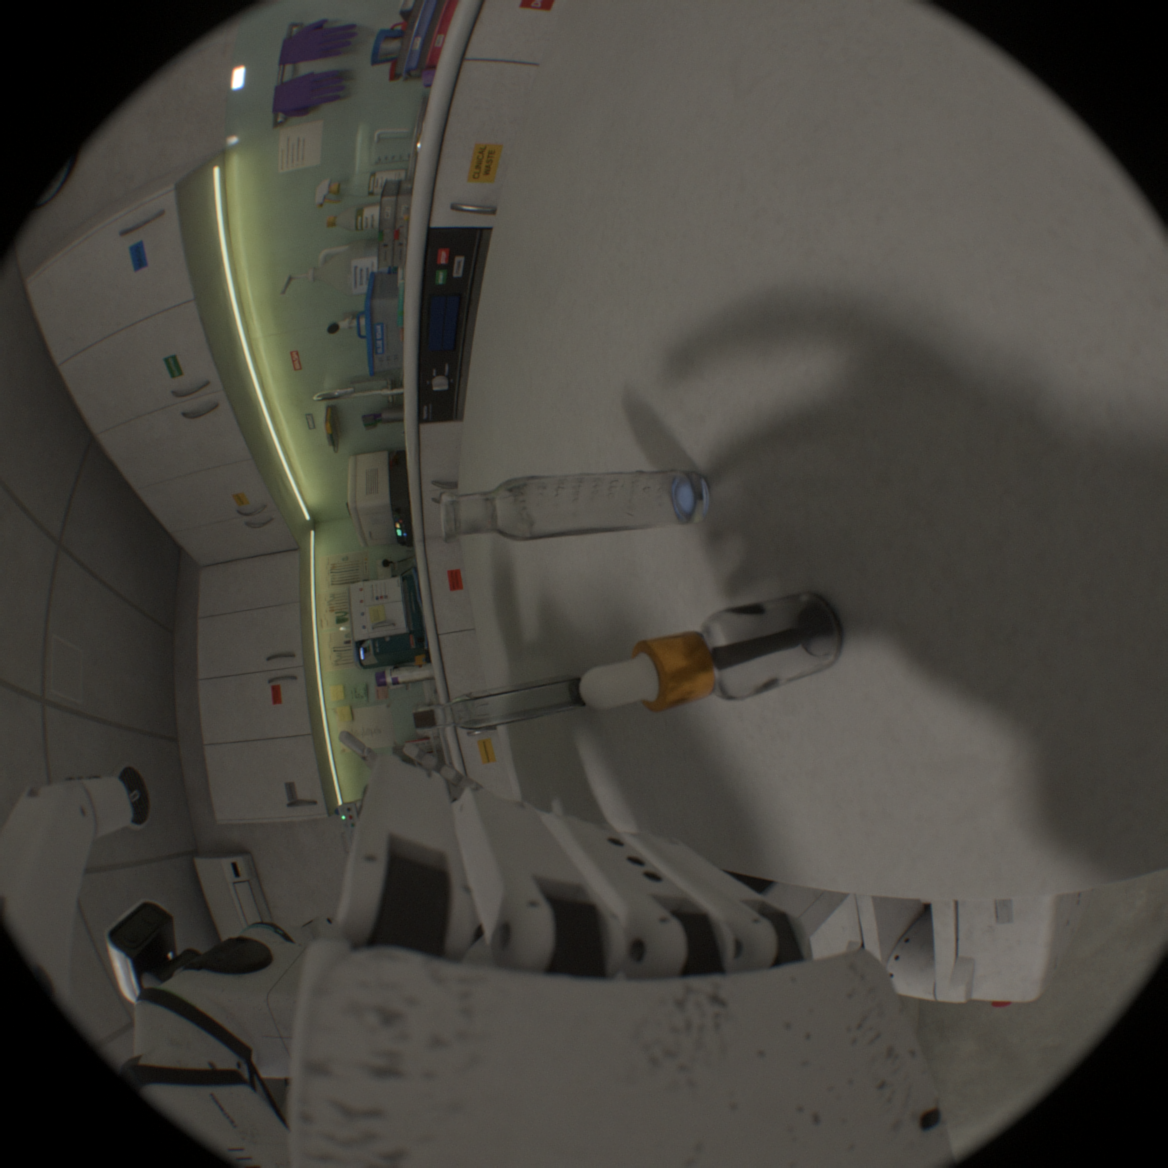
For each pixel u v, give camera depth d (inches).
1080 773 2.11
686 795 9.93
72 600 33.40
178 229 16.18
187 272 21.13
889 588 4.64
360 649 77.09
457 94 14.01
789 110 3.28
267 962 8.74
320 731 69.35
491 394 24.71
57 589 29.33
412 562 93.65
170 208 13.44
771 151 4.06
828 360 4.79
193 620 72.30
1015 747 2.98
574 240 11.09
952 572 3.78
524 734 29.15
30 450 19.46
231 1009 5.37
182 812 54.51
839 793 5.55
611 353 10.31
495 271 21.18
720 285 6.25
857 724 5.25
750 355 6.10
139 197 10.02
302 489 77.88
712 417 7.31
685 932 1.99
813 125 3.14
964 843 3.43
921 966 14.27
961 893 3.28
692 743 9.46
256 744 59.38
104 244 10.29
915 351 3.58
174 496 47.08
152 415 33.03
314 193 28.39
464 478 40.51
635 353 9.27
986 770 3.32
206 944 40.26
